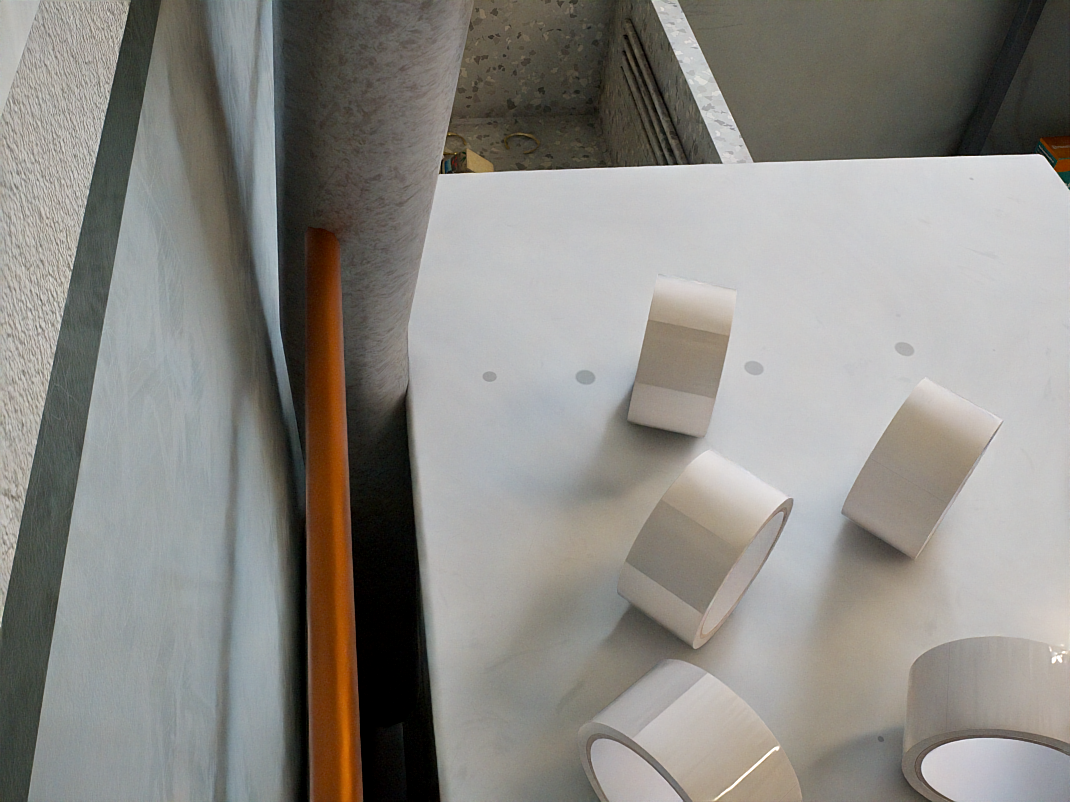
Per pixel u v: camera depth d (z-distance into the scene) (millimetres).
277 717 548
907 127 2338
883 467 570
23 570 189
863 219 832
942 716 477
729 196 840
